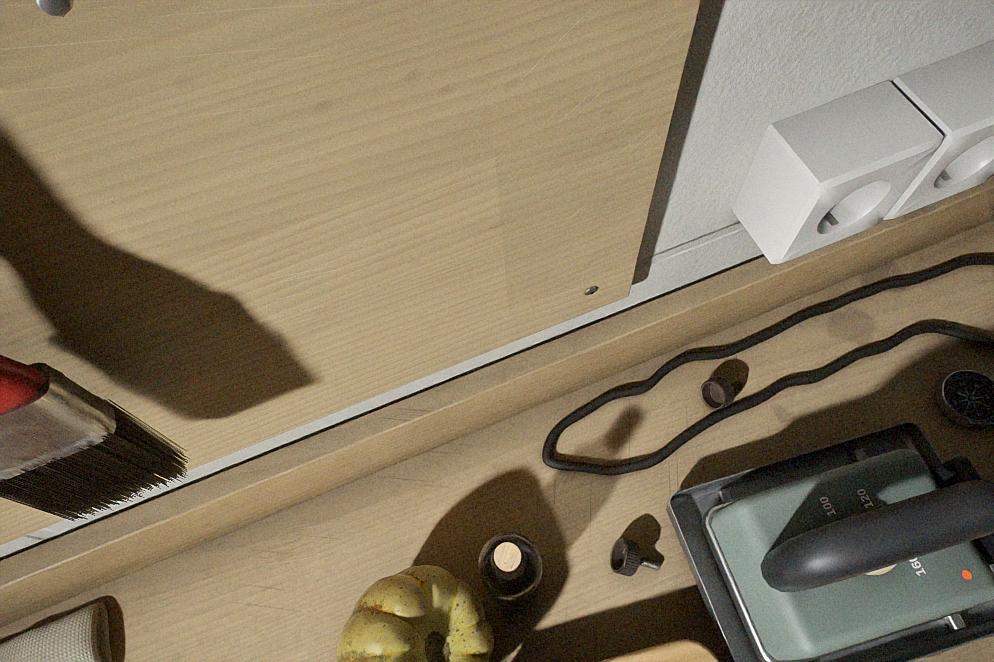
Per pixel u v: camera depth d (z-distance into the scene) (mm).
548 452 488
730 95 312
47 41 164
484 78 227
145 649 452
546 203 303
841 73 332
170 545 458
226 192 225
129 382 295
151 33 172
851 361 506
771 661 396
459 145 249
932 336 518
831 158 332
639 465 480
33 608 457
